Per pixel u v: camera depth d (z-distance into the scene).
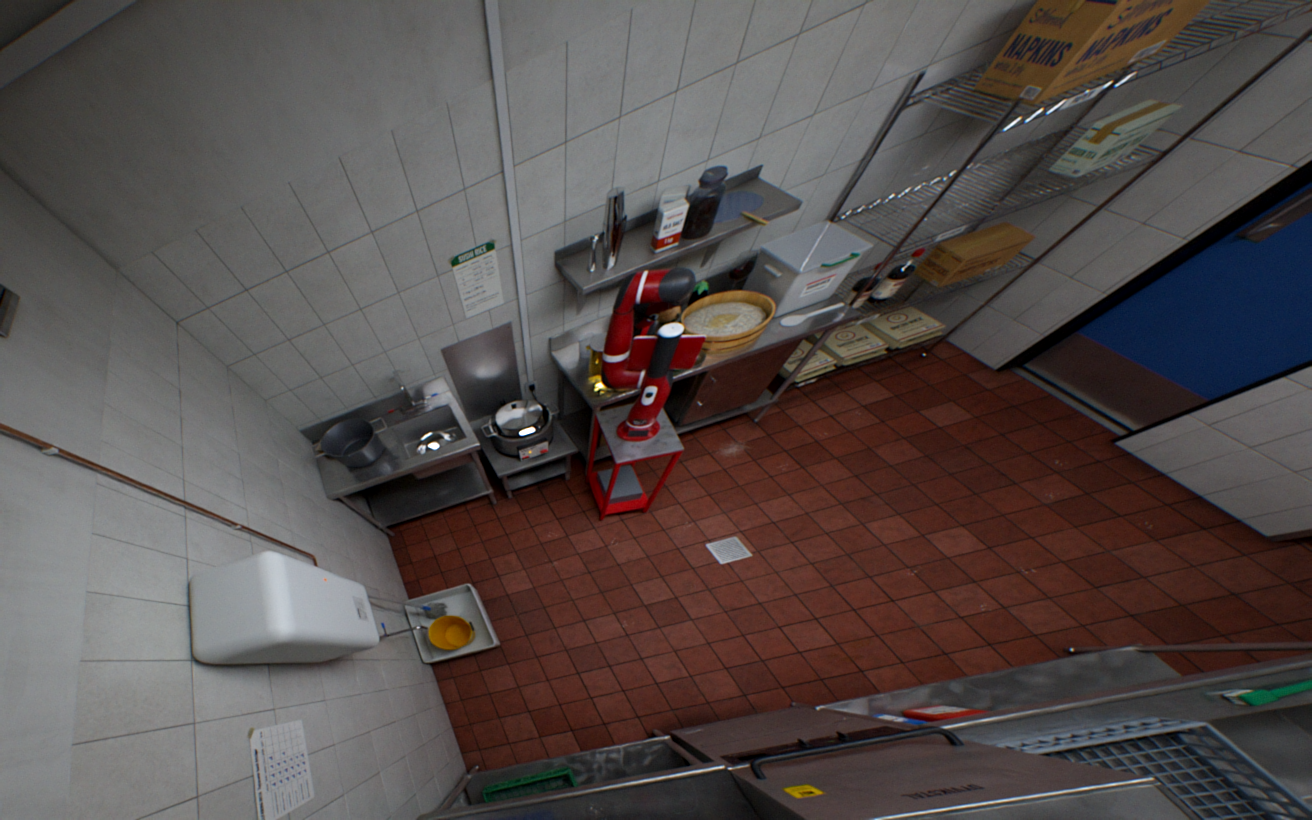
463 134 1.227
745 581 2.236
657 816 1.272
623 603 2.371
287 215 1.322
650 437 1.817
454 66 1.088
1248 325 1.611
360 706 1.507
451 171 1.309
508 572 2.649
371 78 1.074
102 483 0.911
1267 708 1.018
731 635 2.154
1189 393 1.807
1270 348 1.591
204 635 0.895
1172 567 1.783
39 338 0.935
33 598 0.678
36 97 0.979
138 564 0.900
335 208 1.333
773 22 1.147
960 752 1.009
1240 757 0.944
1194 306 1.699
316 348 1.823
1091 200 1.751
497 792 1.965
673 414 2.414
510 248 1.592
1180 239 1.605
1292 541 1.711
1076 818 0.739
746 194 1.513
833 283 1.728
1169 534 1.827
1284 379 1.543
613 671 2.245
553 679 2.317
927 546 2.064
